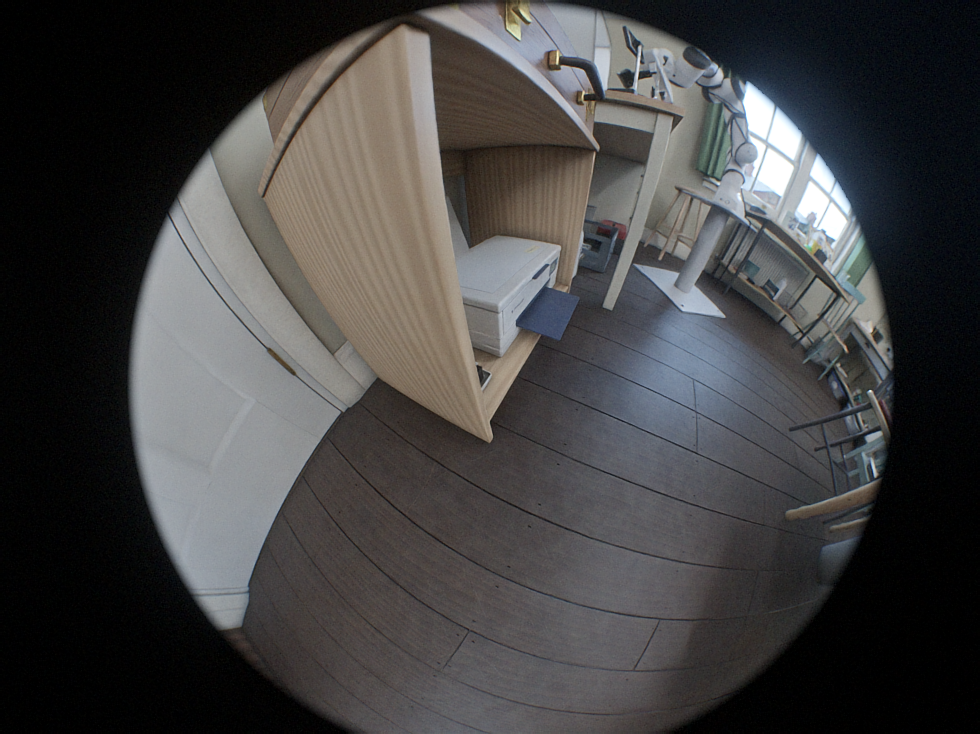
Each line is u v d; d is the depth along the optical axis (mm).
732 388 526
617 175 926
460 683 126
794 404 462
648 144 389
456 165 388
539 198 442
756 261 847
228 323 134
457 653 176
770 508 257
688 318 761
